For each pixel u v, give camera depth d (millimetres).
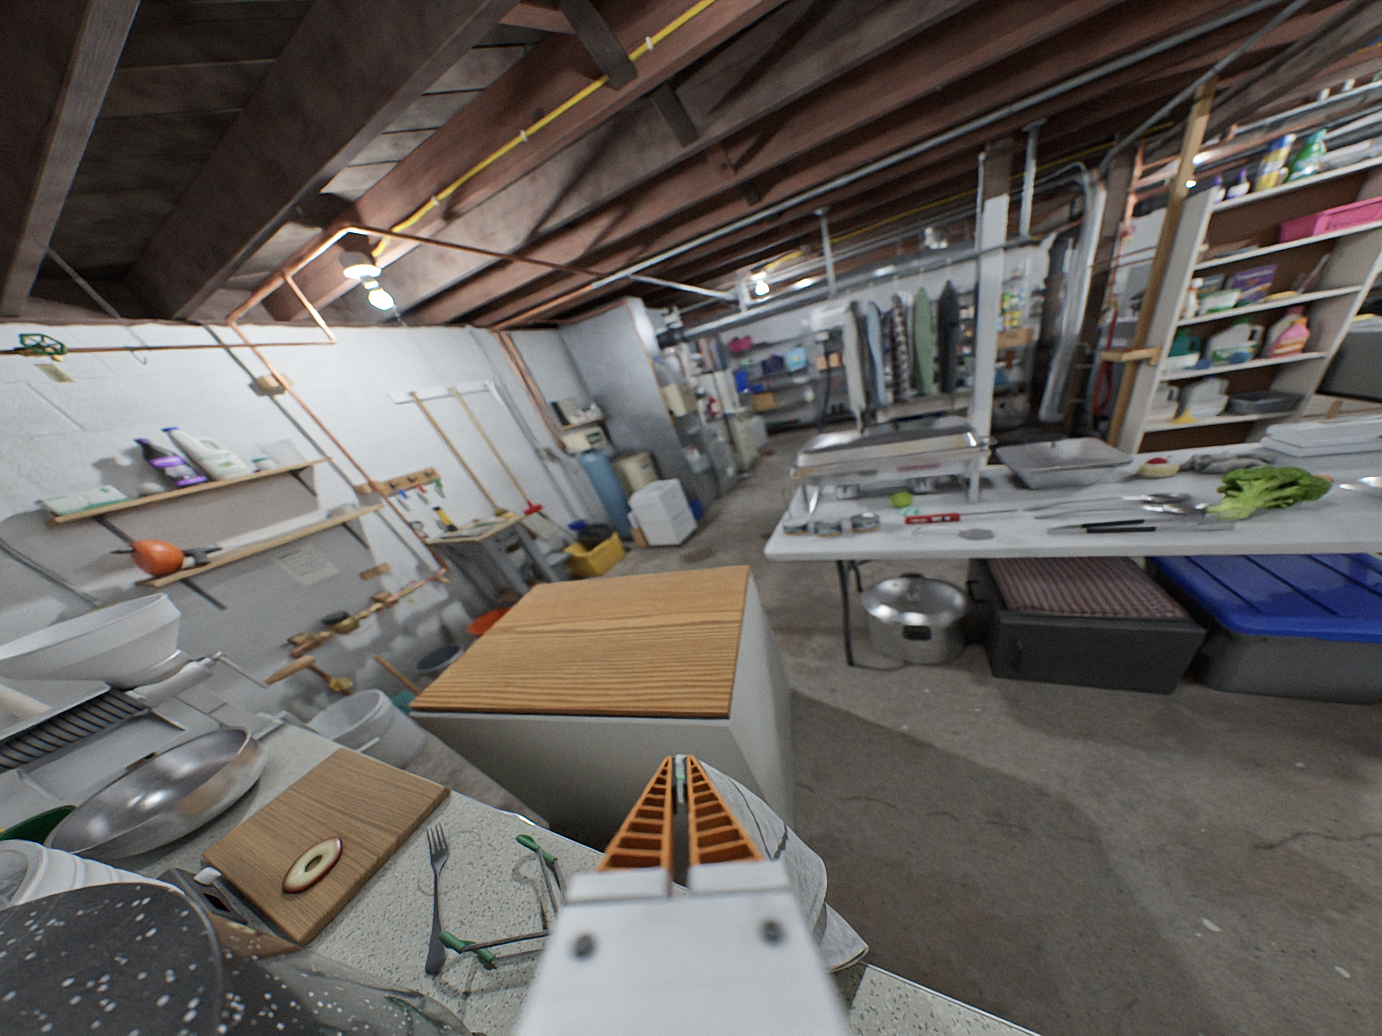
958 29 1185
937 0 957
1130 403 2456
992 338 2307
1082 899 855
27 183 835
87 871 390
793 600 2147
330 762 662
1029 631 1235
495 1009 345
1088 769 1081
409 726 1714
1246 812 925
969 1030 279
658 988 86
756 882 118
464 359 2612
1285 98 2260
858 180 1977
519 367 2995
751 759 810
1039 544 1003
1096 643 1182
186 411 1575
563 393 3383
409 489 2280
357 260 1457
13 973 178
